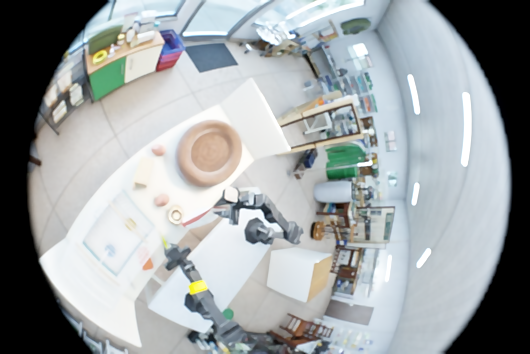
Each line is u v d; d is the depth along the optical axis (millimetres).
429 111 1775
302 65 3926
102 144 671
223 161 814
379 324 2717
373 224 3588
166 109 1147
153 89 1000
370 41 2773
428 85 1327
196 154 690
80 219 240
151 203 541
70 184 396
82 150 497
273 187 2336
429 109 1739
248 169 1969
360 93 4560
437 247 1692
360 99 4564
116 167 800
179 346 812
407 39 1027
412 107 2874
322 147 4161
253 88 666
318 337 2781
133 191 476
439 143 1688
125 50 384
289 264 1917
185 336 939
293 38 2151
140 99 913
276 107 2550
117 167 808
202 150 715
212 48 1481
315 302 3585
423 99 1868
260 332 1832
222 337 337
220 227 847
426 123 2171
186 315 565
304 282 1676
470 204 653
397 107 3969
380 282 4140
